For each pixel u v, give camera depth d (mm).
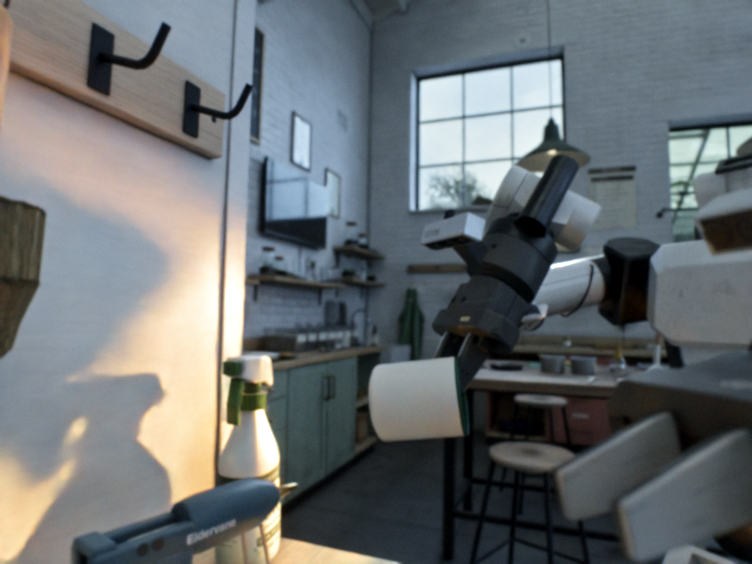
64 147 403
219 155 567
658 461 201
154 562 296
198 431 555
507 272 536
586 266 866
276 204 3558
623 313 877
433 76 5442
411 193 5271
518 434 4217
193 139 525
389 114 5385
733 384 188
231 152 609
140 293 479
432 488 3229
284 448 2669
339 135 4736
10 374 360
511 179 585
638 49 4488
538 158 2621
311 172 4194
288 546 561
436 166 5371
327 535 2510
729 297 660
